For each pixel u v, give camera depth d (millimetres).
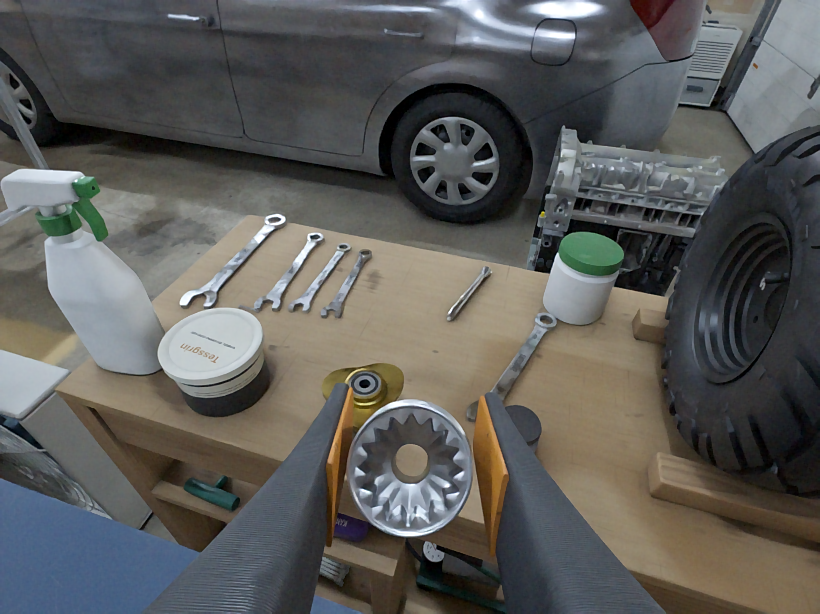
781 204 401
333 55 1909
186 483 712
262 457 509
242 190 2496
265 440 517
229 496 699
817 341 319
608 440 532
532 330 666
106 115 2478
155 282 1884
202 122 2321
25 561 264
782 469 378
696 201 1368
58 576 259
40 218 445
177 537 861
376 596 726
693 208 1392
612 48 1641
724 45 3473
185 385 499
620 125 1823
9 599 250
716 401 430
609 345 648
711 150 3134
